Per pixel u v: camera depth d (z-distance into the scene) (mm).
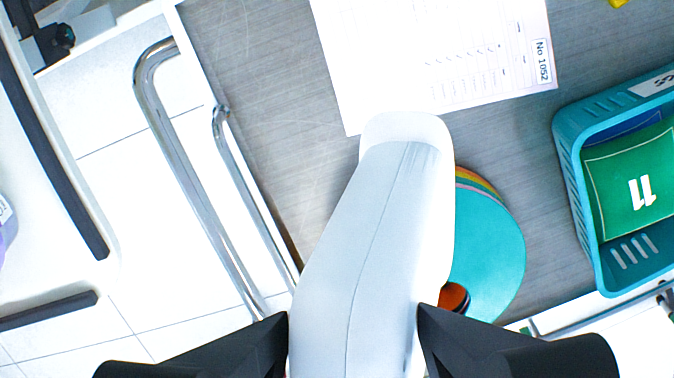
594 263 503
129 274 1608
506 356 87
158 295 1642
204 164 1469
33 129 363
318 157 544
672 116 480
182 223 1540
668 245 533
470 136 541
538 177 562
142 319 1681
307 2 482
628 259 548
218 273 1613
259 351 127
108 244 417
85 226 397
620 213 520
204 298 1650
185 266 1600
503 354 88
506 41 501
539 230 589
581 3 486
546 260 606
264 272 1616
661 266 516
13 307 444
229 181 1492
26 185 393
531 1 485
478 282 497
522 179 562
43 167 375
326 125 531
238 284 614
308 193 560
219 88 511
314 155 543
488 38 500
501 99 525
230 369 108
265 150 539
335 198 563
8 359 1769
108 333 1706
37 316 433
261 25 489
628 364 1877
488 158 551
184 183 561
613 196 512
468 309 500
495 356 92
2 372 1800
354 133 534
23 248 417
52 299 440
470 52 505
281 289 1643
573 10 489
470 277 492
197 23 485
